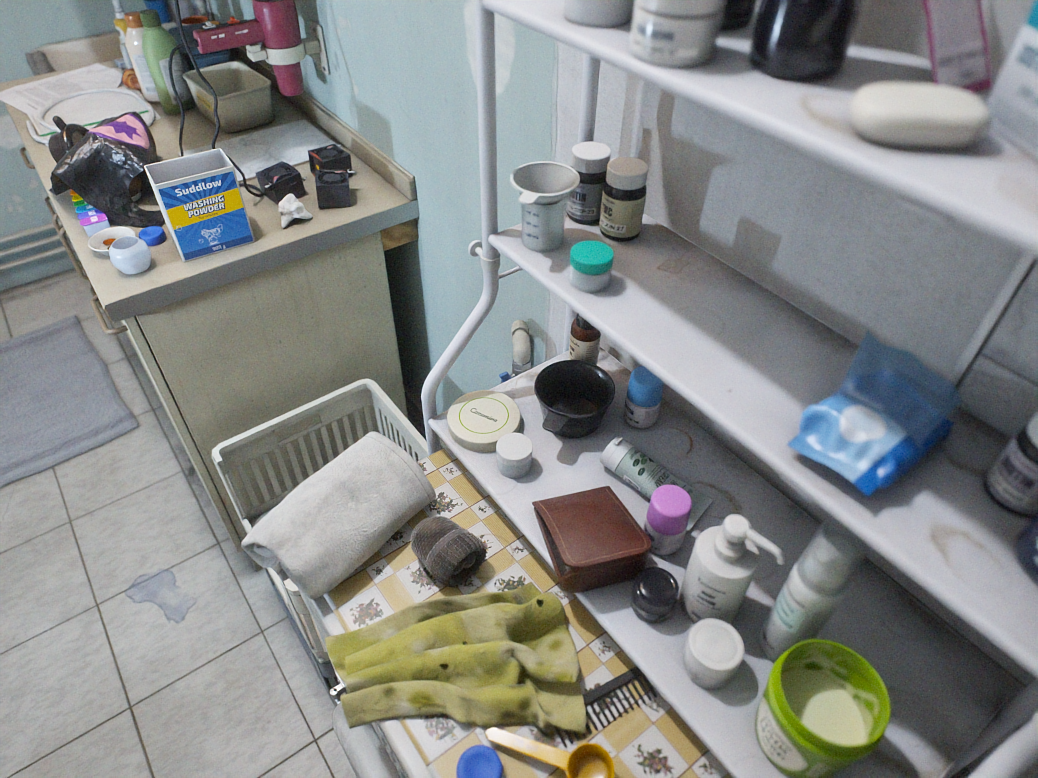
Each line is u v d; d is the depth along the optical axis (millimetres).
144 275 1211
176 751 1476
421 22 1121
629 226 792
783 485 872
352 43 1358
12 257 2593
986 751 765
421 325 1681
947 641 721
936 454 579
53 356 2359
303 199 1402
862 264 658
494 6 630
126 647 1639
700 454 901
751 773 630
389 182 1447
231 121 1594
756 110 457
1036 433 499
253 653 1631
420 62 1175
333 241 1343
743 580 662
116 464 2035
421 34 1136
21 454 2049
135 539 1852
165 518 1901
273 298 1351
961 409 616
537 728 704
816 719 618
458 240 1332
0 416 2159
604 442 915
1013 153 415
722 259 801
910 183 392
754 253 759
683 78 496
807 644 615
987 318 573
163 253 1260
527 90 967
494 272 857
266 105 1626
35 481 1989
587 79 776
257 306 1340
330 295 1428
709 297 732
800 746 573
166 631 1668
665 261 779
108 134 1304
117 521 1893
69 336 2434
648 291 739
